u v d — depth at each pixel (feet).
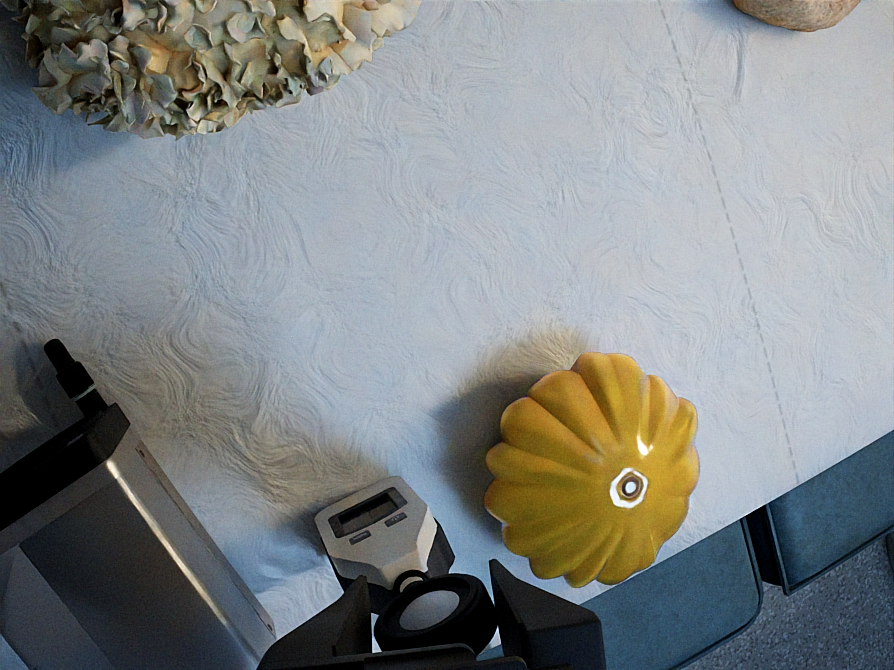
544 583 1.440
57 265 1.179
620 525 1.236
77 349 1.194
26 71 1.147
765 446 1.562
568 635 0.671
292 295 1.285
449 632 0.822
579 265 1.423
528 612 0.718
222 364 1.259
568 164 1.407
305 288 1.290
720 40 1.484
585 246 1.424
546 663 0.670
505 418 1.275
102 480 0.963
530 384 1.409
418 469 1.360
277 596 1.303
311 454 1.307
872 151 1.605
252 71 1.032
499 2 1.354
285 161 1.269
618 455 1.224
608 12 1.413
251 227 1.260
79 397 1.150
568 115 1.402
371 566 1.018
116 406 1.182
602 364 1.292
